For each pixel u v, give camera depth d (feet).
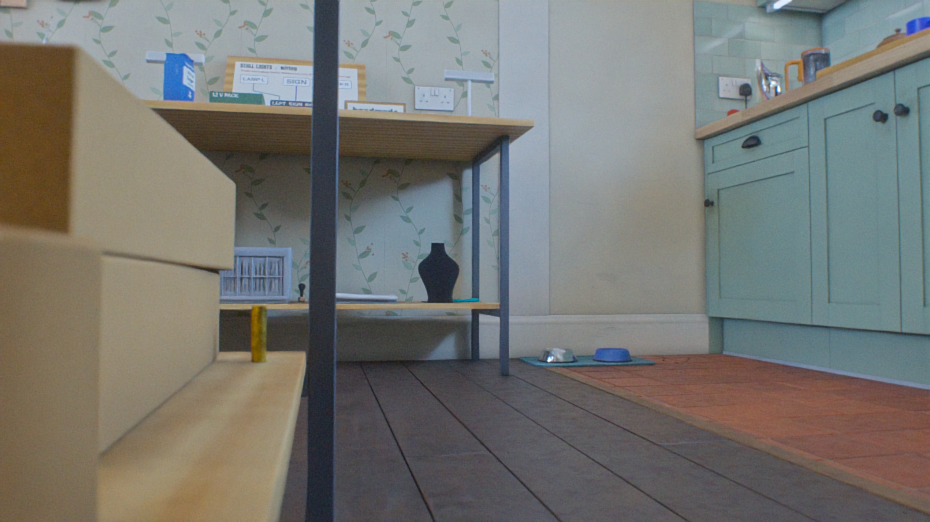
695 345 8.939
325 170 2.089
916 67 5.803
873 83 6.276
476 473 3.302
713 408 5.029
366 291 8.160
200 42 7.887
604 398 5.477
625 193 8.889
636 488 3.078
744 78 9.290
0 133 0.767
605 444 3.909
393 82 8.328
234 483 0.719
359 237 8.169
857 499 2.878
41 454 0.436
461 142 7.317
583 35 8.861
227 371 1.626
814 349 7.316
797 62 7.538
